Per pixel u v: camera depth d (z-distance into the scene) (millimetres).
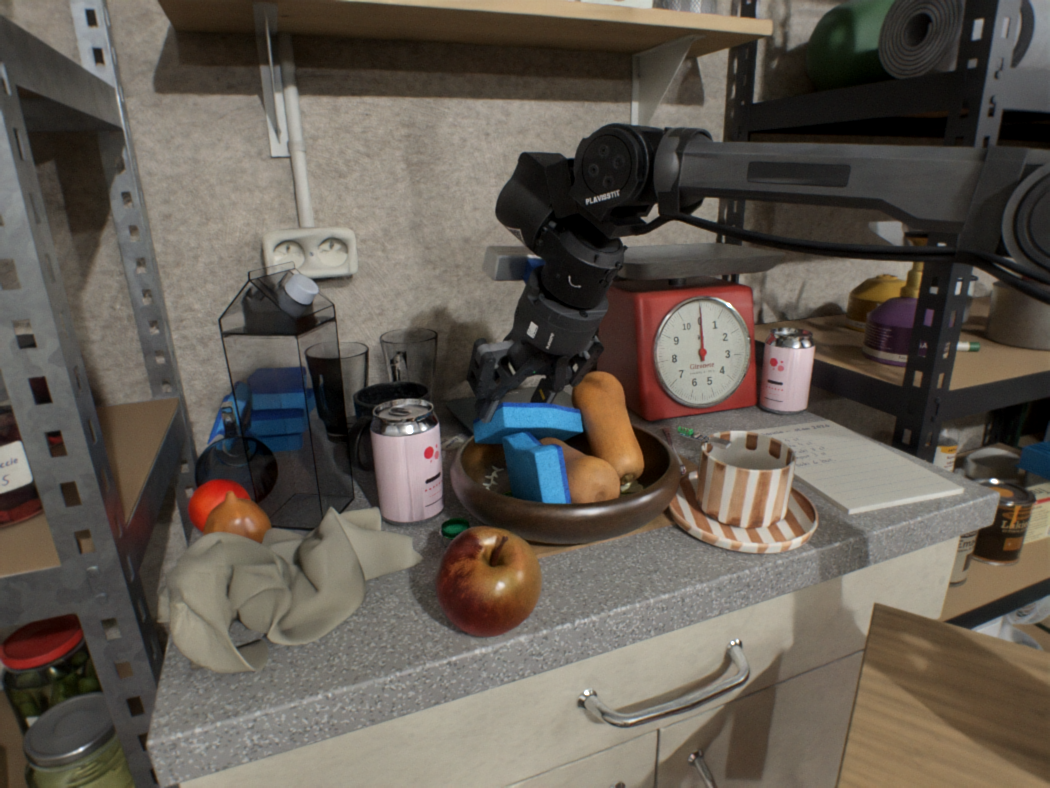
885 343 853
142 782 504
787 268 1141
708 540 565
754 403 900
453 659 441
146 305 750
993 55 616
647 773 610
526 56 858
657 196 444
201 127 741
